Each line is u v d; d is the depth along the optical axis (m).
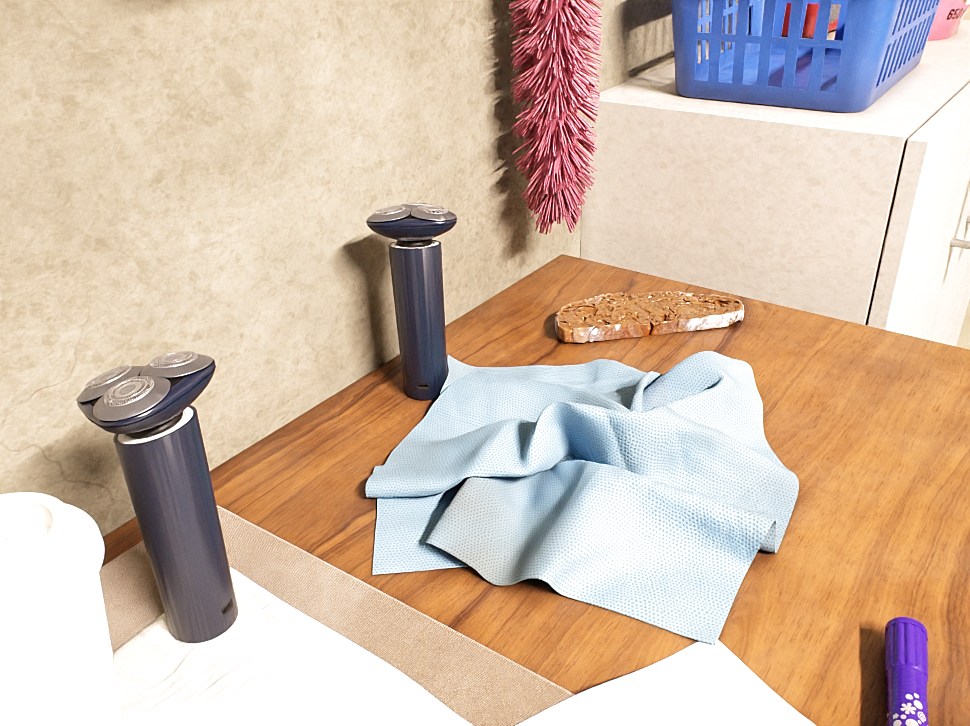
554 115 0.755
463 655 0.463
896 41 0.841
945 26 1.137
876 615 0.492
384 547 0.550
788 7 1.166
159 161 0.539
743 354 0.757
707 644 0.476
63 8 0.468
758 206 0.866
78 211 0.505
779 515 0.566
